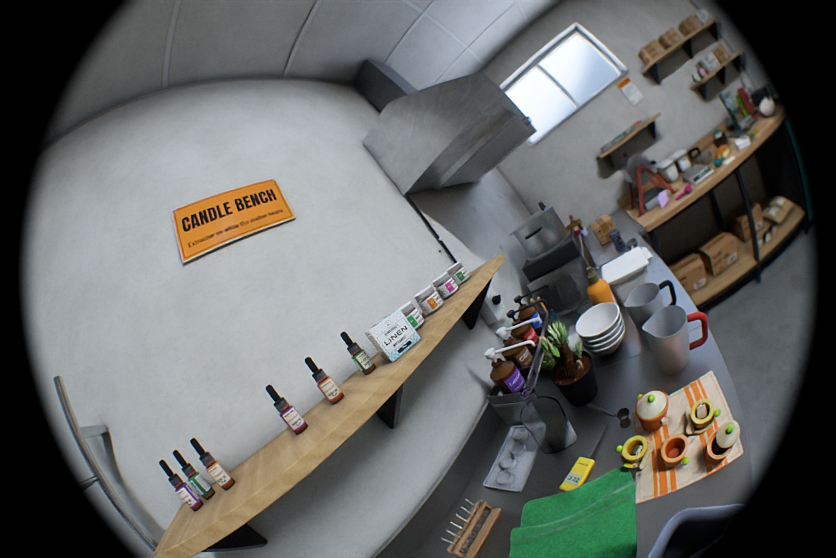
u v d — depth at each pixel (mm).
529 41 1131
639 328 429
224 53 394
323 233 556
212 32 267
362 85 1018
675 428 169
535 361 574
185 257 305
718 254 605
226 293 351
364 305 542
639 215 992
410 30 837
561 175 1562
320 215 572
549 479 308
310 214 554
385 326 354
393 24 752
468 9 784
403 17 726
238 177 452
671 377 263
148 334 207
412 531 298
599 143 1252
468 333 714
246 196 445
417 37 914
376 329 348
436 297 512
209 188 388
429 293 508
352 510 287
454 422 533
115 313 157
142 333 197
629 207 1227
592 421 367
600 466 249
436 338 365
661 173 944
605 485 201
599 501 171
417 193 890
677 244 1077
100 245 144
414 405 495
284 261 461
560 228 898
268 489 132
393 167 791
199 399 236
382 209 727
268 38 477
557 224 898
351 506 292
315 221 555
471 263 897
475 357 686
